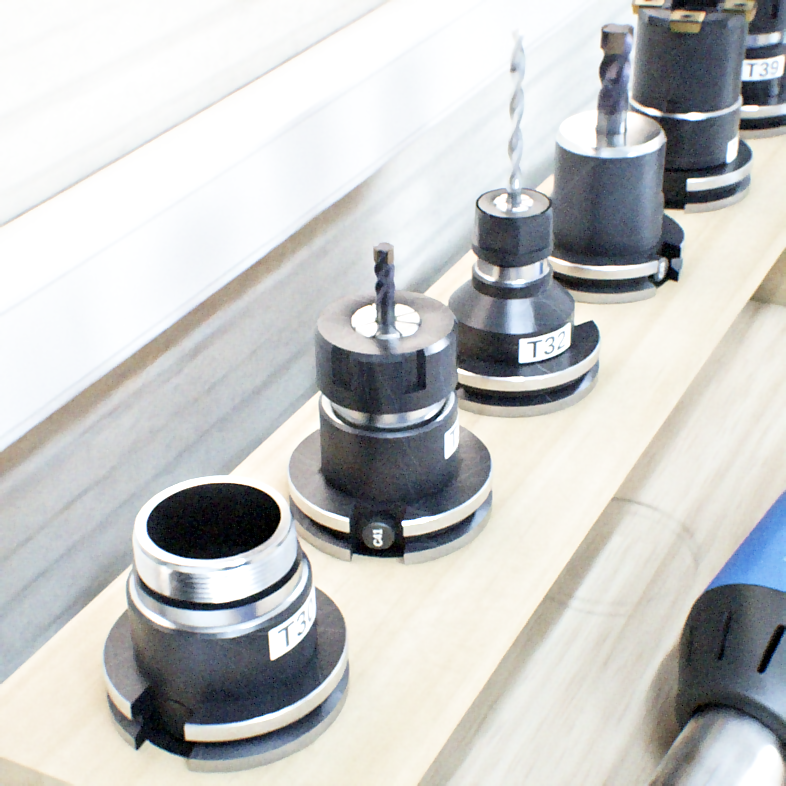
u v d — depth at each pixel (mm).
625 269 573
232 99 682
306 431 507
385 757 377
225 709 370
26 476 623
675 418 728
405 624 420
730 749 477
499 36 852
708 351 567
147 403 689
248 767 374
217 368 737
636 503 668
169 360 698
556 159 578
